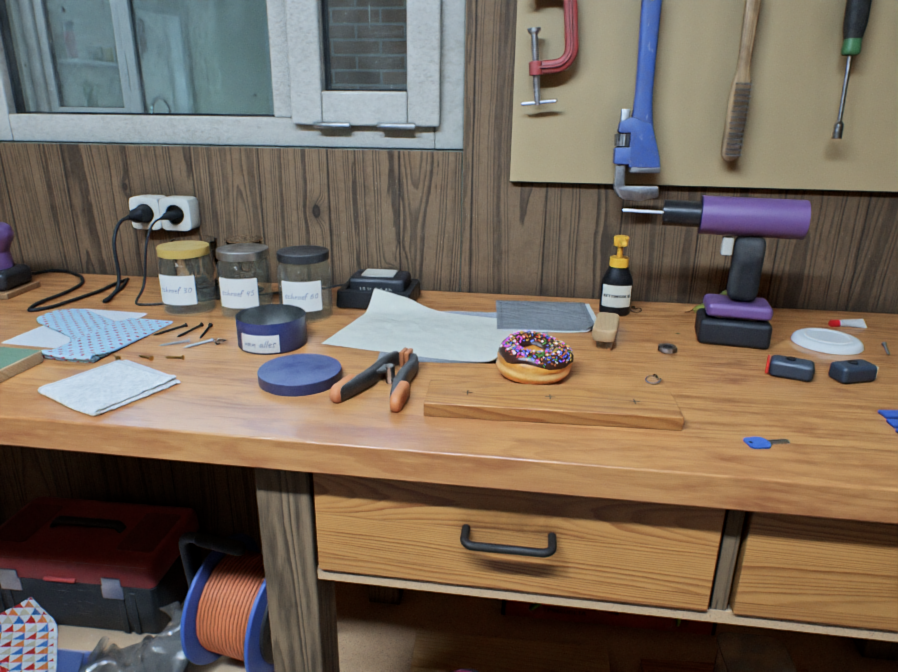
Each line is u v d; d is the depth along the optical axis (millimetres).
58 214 1341
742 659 997
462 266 1255
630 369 902
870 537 684
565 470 667
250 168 1251
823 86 1052
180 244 1110
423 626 1359
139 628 1316
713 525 706
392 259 1270
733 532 713
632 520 718
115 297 1207
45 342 977
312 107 1194
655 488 659
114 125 1282
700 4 1039
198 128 1260
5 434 756
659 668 1241
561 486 673
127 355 931
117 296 1213
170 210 1281
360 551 785
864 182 1089
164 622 1336
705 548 716
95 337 976
